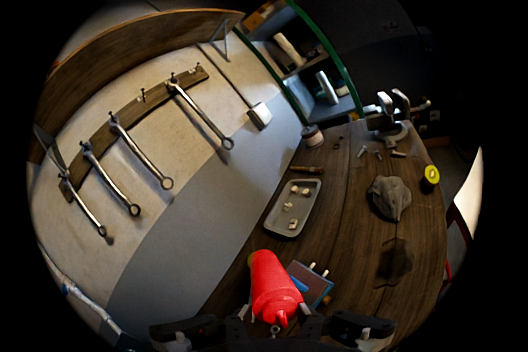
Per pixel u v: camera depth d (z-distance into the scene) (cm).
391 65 67.9
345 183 38.0
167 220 32.2
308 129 63.6
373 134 41.7
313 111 93.4
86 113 16.3
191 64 39.7
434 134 60.2
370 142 40.6
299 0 63.9
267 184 58.1
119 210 23.6
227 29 41.8
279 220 45.1
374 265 16.7
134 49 18.5
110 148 23.2
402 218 18.1
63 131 10.1
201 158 41.1
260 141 58.2
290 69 72.8
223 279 38.1
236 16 34.0
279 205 48.6
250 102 54.2
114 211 22.6
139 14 17.8
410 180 20.9
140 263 24.1
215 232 41.0
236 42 56.0
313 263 25.6
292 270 24.2
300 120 84.2
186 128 38.6
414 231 13.7
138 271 22.8
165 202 32.6
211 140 43.9
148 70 29.2
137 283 21.2
